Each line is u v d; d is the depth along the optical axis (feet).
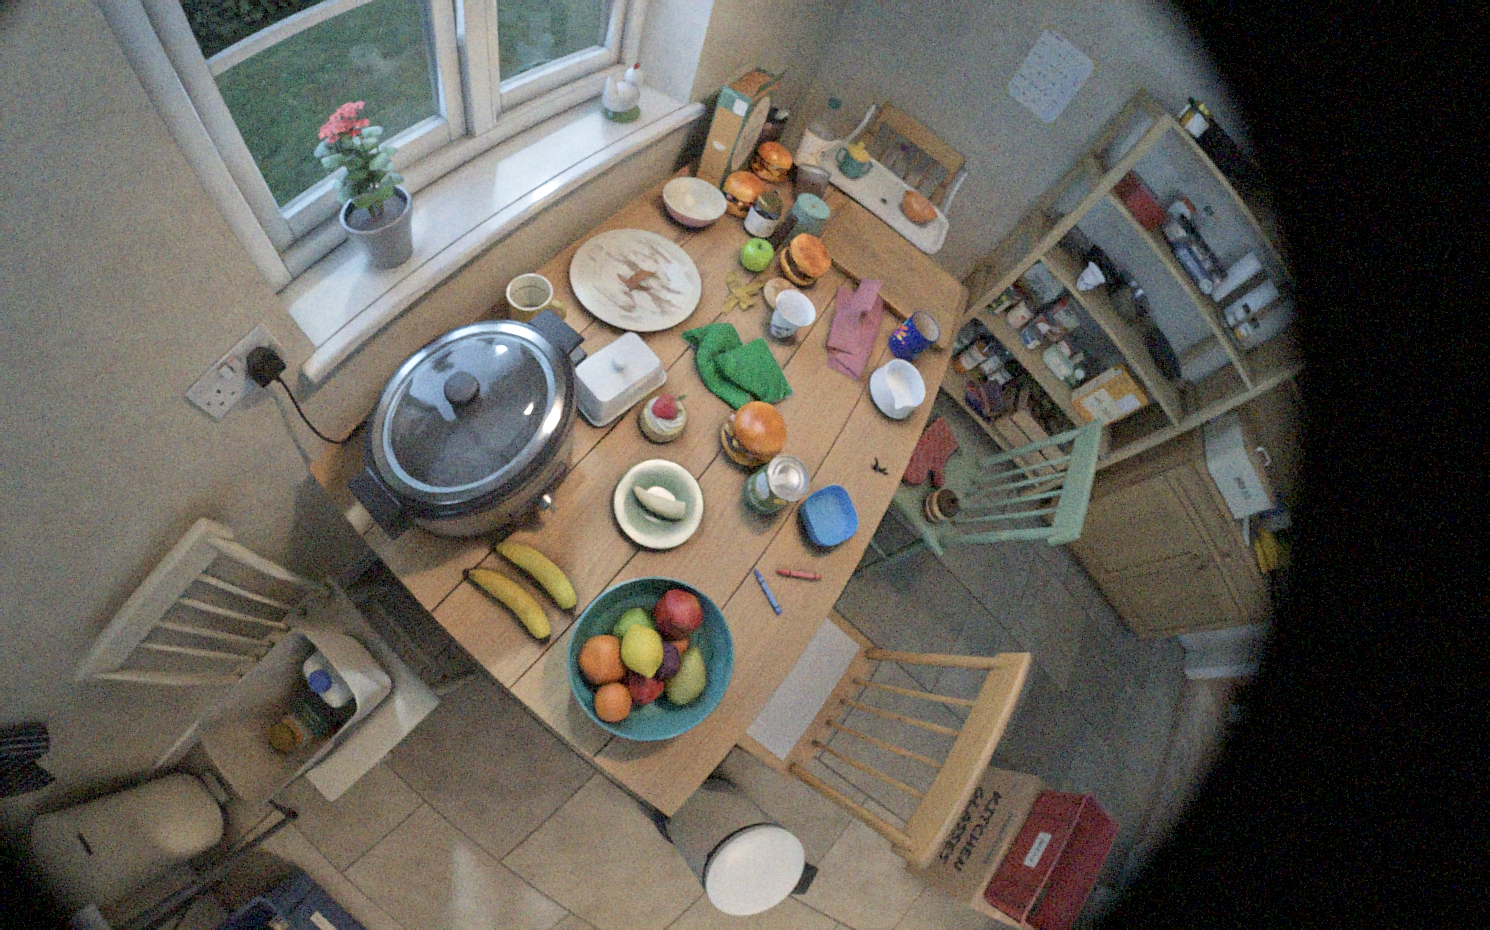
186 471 1.819
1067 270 3.322
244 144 1.592
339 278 2.316
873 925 2.920
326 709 2.627
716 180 3.433
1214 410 2.228
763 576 2.389
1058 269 3.287
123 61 0.661
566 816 3.642
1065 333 4.174
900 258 3.492
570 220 3.260
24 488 1.020
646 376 2.599
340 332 2.182
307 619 2.959
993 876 2.269
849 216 3.634
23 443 0.961
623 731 1.838
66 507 1.244
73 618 1.471
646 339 2.932
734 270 3.223
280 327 1.855
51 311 0.884
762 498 2.350
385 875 3.156
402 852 3.304
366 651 2.849
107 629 1.524
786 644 2.239
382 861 3.226
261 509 2.528
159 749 2.888
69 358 1.020
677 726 1.870
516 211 2.571
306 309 2.227
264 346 1.808
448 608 2.225
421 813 3.523
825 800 3.718
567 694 2.094
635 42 2.962
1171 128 1.911
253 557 2.219
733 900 2.292
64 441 1.131
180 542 1.774
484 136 2.683
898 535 5.021
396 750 3.783
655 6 2.691
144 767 2.777
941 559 4.911
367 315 2.230
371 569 4.519
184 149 1.311
